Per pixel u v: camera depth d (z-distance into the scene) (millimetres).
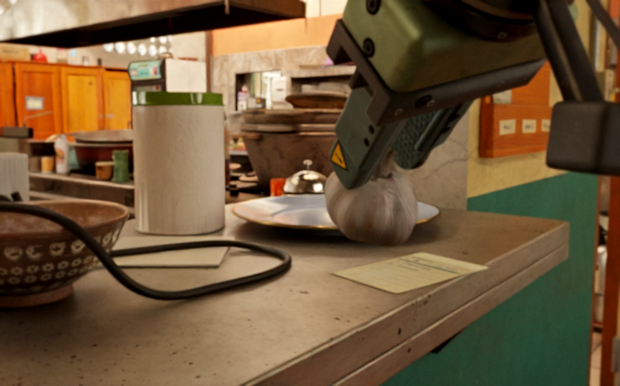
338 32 255
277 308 424
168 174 677
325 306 428
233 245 605
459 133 879
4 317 403
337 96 2961
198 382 305
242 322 395
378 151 297
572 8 252
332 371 365
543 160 1166
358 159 303
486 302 564
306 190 921
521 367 1141
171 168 676
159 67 6228
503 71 264
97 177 3379
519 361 1129
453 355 879
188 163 680
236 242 605
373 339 402
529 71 278
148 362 330
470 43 226
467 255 588
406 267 536
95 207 507
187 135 677
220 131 714
